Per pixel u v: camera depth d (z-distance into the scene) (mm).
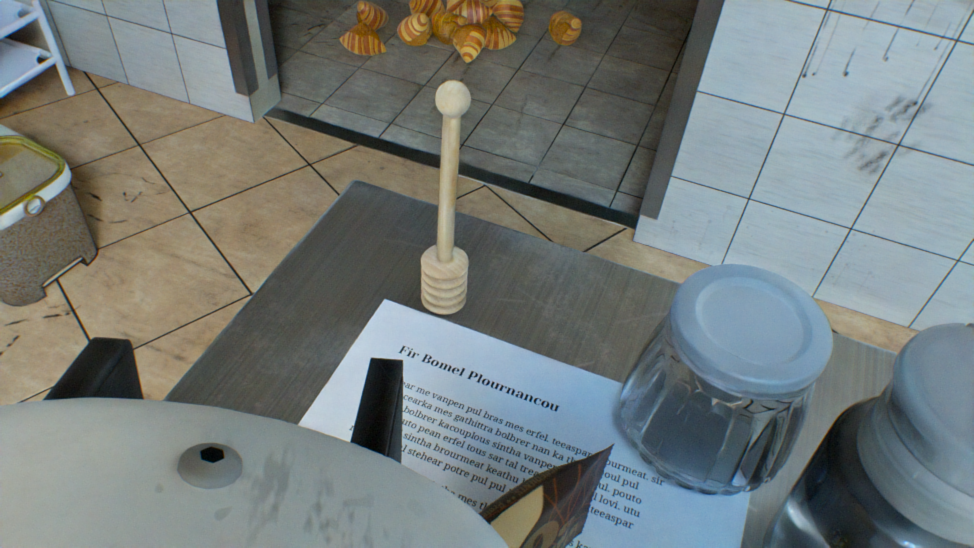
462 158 1834
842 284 1521
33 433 56
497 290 338
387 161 1810
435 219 369
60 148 1779
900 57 1183
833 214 1421
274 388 296
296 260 344
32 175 1396
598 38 2283
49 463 53
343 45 2172
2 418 59
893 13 1143
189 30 1754
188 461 54
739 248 1562
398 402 88
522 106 2004
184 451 56
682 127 1421
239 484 54
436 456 278
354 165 1793
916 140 1262
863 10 1158
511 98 2028
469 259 351
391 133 1889
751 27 1244
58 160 1414
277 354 307
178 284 1501
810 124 1318
